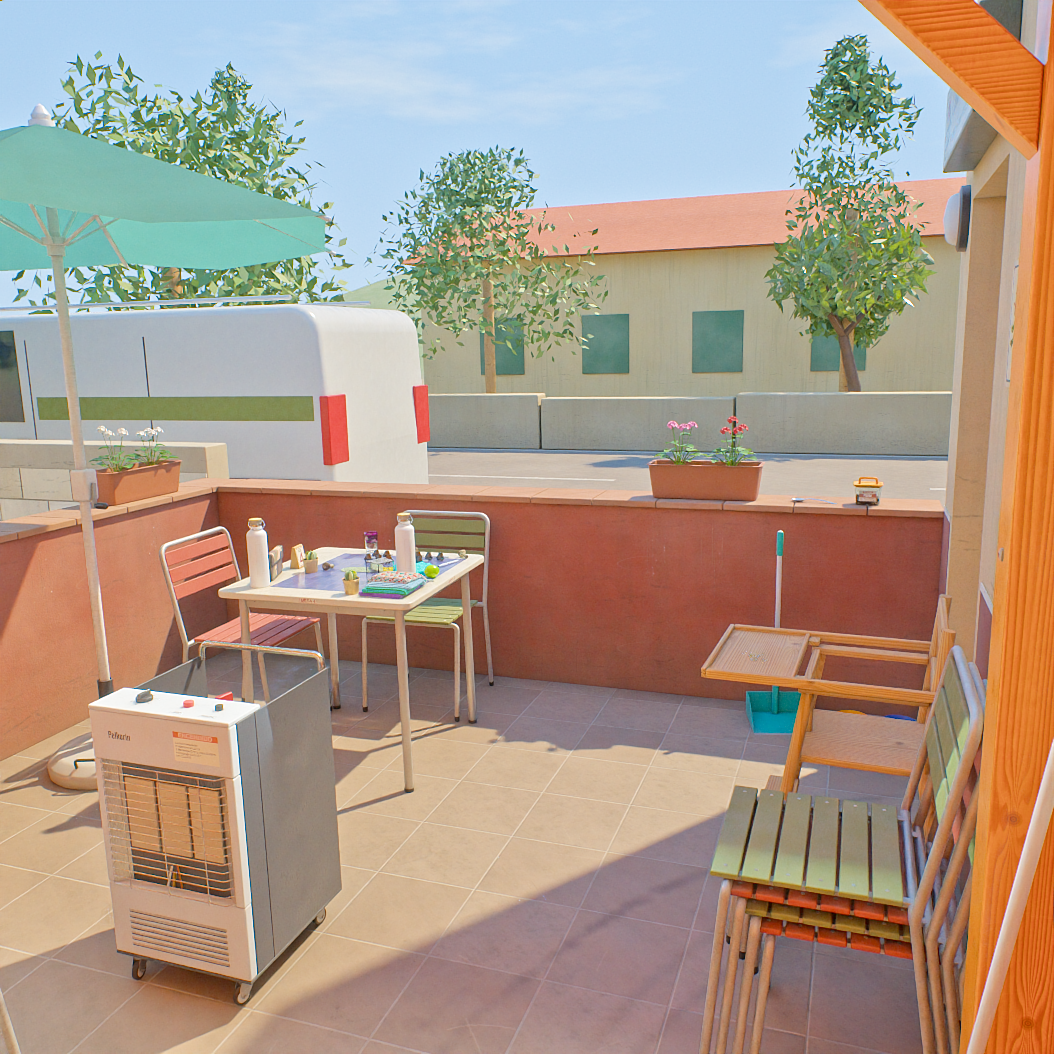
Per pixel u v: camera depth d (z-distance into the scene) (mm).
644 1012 2318
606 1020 2293
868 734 2567
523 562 4533
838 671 4127
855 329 15124
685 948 2559
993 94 1277
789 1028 2253
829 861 1947
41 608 3997
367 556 3937
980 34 1269
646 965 2492
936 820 2164
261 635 3949
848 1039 2214
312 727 2546
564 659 4557
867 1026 2254
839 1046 2192
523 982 2437
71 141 3202
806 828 2081
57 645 4086
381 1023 2300
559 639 4546
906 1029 2241
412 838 3164
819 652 2673
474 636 4698
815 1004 2332
